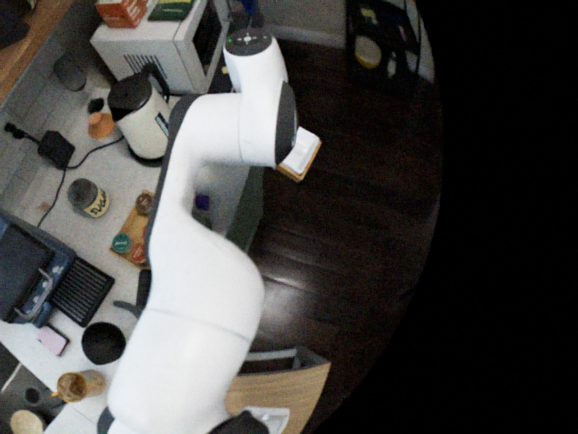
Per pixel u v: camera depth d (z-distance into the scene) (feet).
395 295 1.847
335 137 4.102
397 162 2.919
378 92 3.650
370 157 3.437
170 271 0.790
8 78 2.013
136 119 2.319
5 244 1.906
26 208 3.373
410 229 2.176
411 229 2.150
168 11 2.572
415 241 1.927
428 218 1.720
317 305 3.055
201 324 0.610
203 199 2.226
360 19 3.038
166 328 0.650
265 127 0.990
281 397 1.371
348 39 4.136
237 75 1.131
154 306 0.744
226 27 3.116
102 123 3.256
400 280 1.907
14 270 1.755
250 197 3.070
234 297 0.632
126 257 2.422
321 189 3.929
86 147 3.338
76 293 2.399
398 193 2.710
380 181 3.121
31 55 2.101
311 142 1.750
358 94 4.010
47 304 2.484
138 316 2.064
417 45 1.796
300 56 5.255
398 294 1.778
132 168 2.868
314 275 3.354
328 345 2.501
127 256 2.422
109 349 1.764
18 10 2.279
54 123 3.434
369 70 3.597
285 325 3.240
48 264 1.753
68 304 2.380
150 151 2.590
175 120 1.265
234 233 2.835
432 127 2.111
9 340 2.573
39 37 2.114
